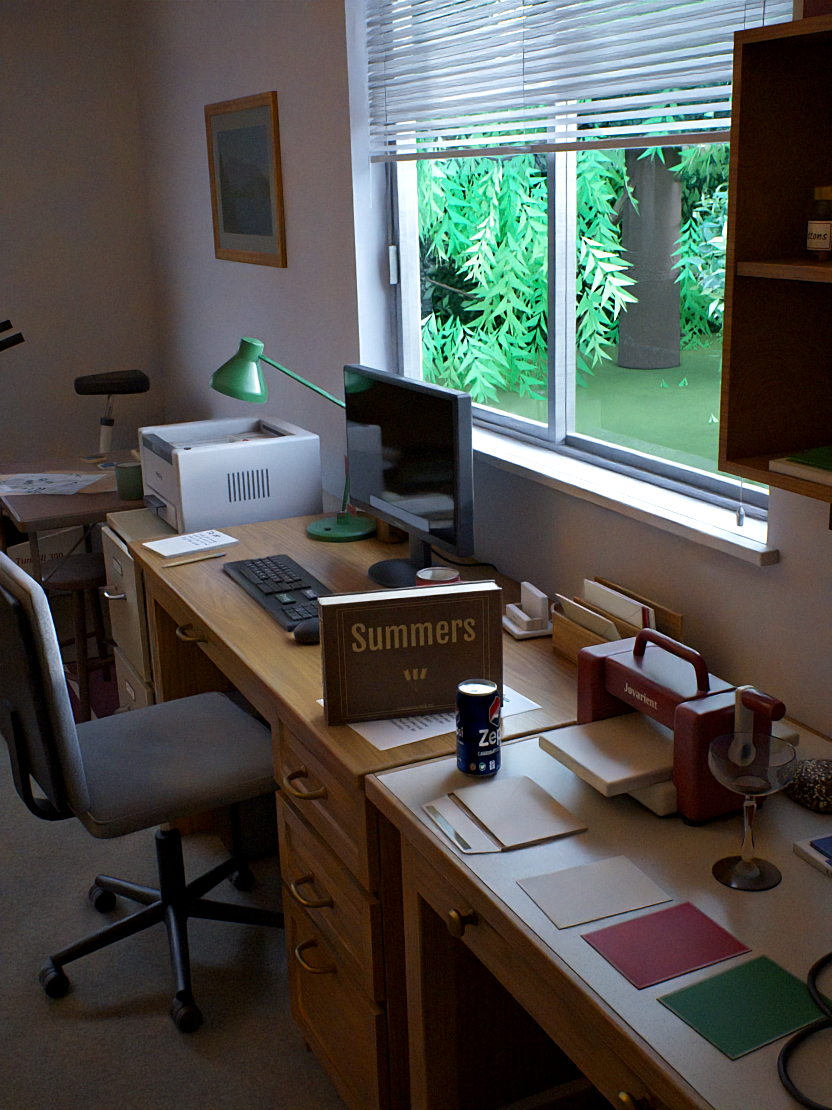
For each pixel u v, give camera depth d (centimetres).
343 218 310.3
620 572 222.7
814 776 159.1
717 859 147.7
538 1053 204.7
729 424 158.9
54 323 473.8
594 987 125.3
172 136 433.0
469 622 189.2
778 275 147.0
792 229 155.7
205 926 273.6
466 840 153.4
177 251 448.8
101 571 370.9
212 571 267.0
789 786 161.1
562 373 250.5
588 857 149.1
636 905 138.8
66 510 338.4
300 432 314.7
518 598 243.7
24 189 458.0
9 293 464.4
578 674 173.4
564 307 247.0
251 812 297.0
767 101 149.6
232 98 371.2
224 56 372.0
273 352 372.0
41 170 458.9
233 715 264.4
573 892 141.7
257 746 251.3
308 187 327.9
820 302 160.4
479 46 248.3
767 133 150.7
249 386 280.2
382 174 304.7
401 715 191.3
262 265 369.3
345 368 267.2
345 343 321.1
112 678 410.9
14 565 224.2
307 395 351.6
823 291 160.1
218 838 310.2
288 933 224.7
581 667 172.3
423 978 173.7
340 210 311.2
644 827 155.4
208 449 298.3
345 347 321.5
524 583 228.3
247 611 241.4
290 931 223.4
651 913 137.2
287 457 307.1
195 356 448.1
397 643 187.9
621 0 205.6
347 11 291.5
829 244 147.0
